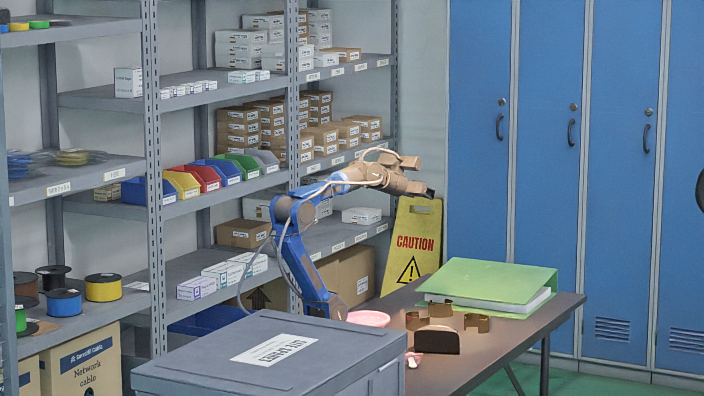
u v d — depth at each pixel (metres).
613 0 5.148
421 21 6.045
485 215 5.567
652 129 5.165
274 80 5.152
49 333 4.161
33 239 4.716
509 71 5.403
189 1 5.384
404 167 3.351
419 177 6.190
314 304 3.226
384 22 6.134
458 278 3.812
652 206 5.219
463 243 5.638
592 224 5.350
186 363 2.698
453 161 5.592
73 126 4.843
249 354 2.752
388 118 6.212
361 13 6.182
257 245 5.637
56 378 4.371
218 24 5.576
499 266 3.889
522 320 3.609
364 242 6.392
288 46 5.213
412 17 6.063
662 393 5.266
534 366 5.583
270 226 5.712
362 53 6.080
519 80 5.389
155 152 4.535
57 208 4.772
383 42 6.155
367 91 6.240
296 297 5.453
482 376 3.217
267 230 5.694
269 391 2.539
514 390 5.301
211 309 5.533
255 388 2.555
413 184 3.352
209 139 5.600
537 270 3.843
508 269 3.862
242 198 5.807
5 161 3.551
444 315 3.632
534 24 5.317
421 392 3.065
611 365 5.440
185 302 4.824
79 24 4.177
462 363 3.263
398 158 3.341
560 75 5.303
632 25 5.130
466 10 5.444
